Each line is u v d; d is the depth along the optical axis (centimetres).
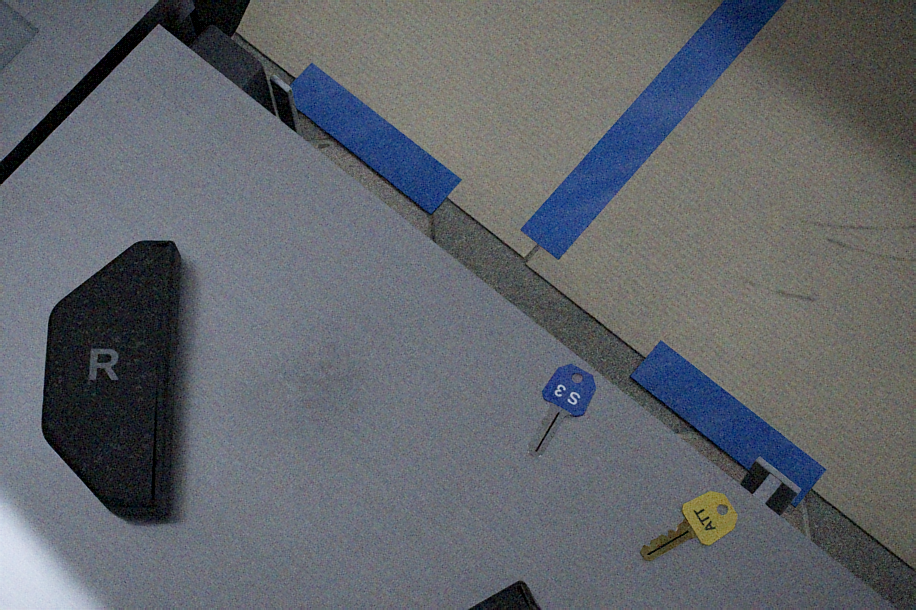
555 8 194.7
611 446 93.5
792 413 181.8
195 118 98.9
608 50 193.2
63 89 99.5
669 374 183.1
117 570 92.0
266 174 98.0
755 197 188.3
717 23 193.8
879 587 177.1
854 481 179.8
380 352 95.1
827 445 180.8
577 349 184.3
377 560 92.0
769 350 183.7
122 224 97.3
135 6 100.9
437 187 189.0
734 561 91.7
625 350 184.2
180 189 97.8
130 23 100.6
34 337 95.6
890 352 183.4
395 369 94.8
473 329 95.3
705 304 185.1
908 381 182.6
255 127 98.7
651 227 187.5
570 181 189.0
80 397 91.8
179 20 104.6
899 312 184.6
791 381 182.7
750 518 92.3
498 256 187.2
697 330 184.4
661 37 193.5
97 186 97.9
